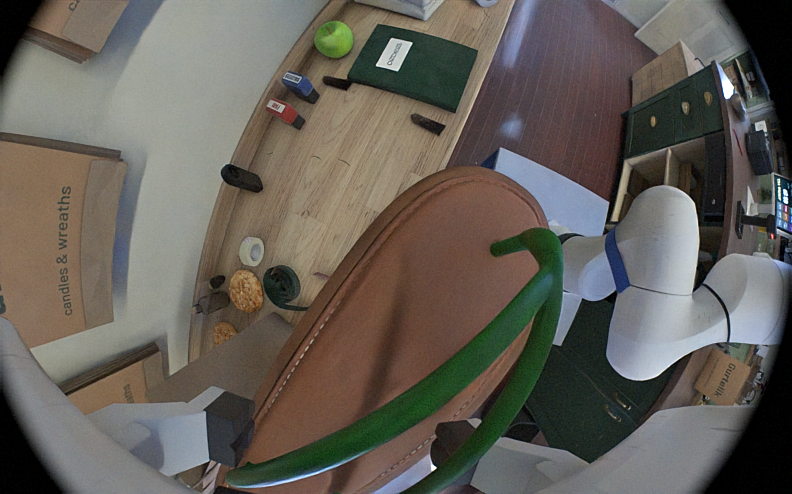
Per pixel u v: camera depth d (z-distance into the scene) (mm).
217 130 317
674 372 300
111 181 144
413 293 79
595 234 466
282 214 421
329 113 401
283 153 416
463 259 82
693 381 243
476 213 86
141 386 234
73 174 93
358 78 373
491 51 354
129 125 163
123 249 214
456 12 356
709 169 322
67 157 81
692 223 107
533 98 1145
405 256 82
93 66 78
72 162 88
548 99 1129
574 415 652
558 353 1006
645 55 895
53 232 81
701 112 324
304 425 67
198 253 393
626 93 1003
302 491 59
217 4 172
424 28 368
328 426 68
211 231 396
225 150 358
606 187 1098
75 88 70
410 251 83
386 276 81
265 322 387
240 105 336
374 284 80
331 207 407
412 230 85
